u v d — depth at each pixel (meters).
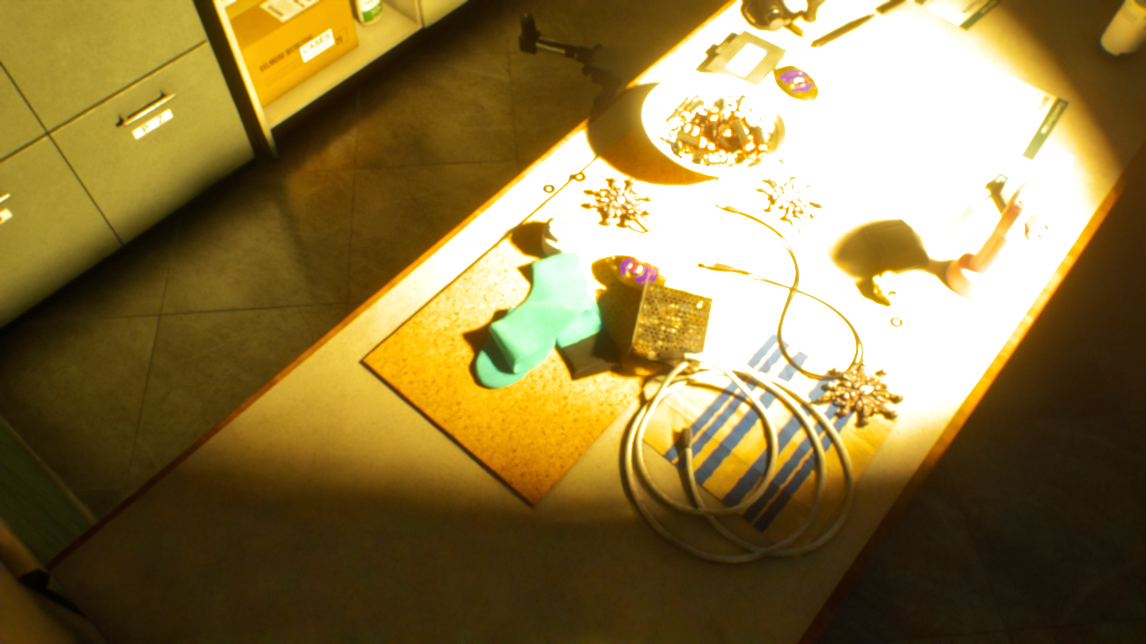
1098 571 1.824
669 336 0.989
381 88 2.593
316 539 0.897
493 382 0.989
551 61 2.671
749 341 1.037
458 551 0.892
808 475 0.943
